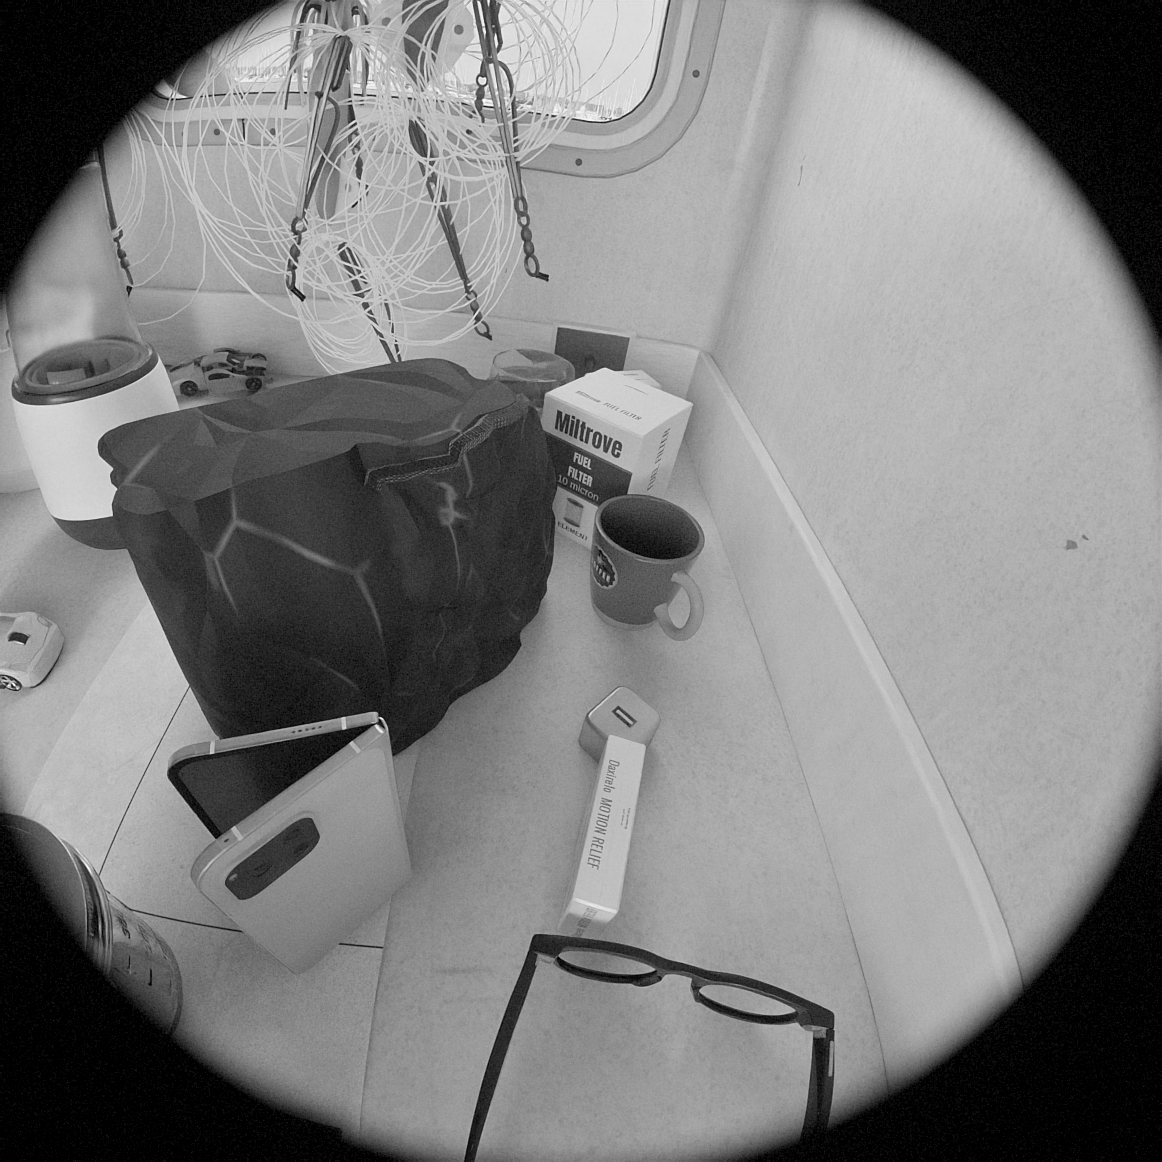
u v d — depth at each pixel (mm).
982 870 225
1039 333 227
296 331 680
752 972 275
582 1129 211
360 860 226
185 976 228
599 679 413
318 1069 212
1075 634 202
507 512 318
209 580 212
